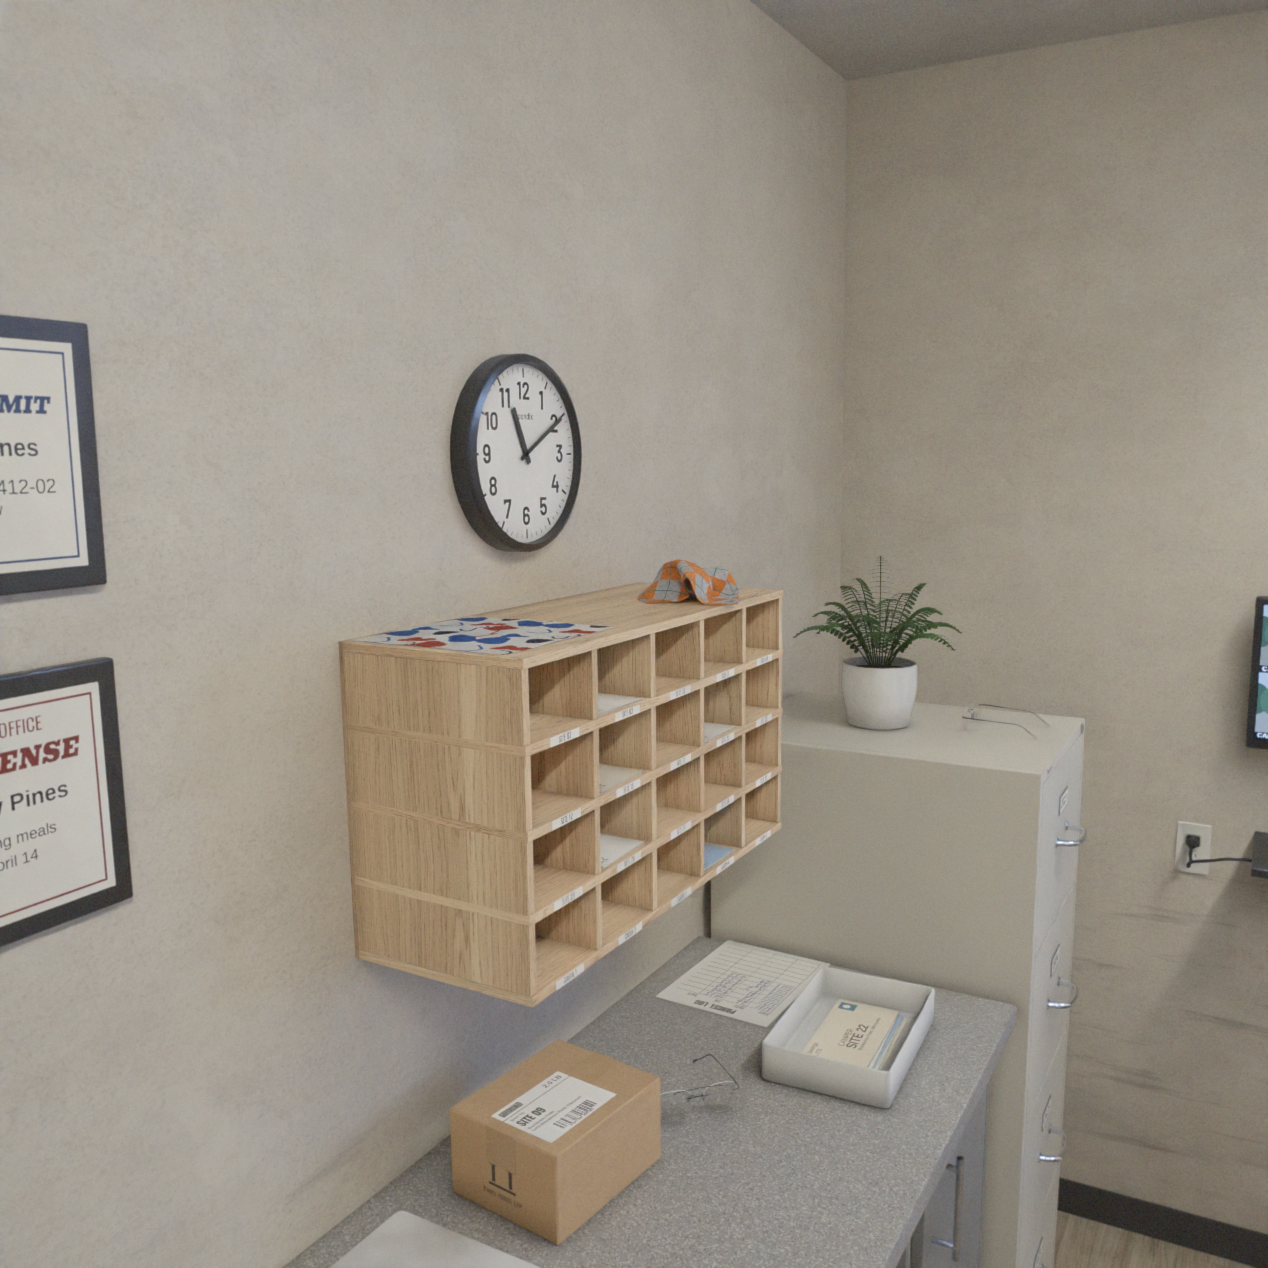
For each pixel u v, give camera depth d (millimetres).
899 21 2305
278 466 1251
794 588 2587
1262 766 2425
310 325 1277
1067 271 2488
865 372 2746
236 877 1236
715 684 1742
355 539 1362
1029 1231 2146
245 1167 1272
